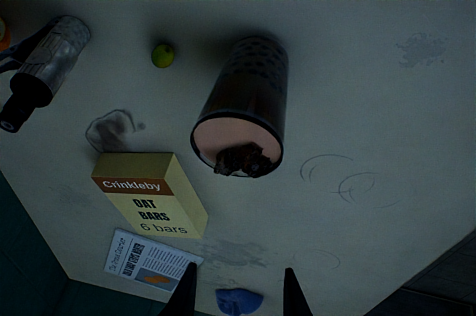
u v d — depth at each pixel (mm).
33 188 778
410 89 412
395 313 2386
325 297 898
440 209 559
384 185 543
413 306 2419
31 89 378
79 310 2232
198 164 597
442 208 556
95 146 618
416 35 365
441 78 394
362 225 633
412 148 478
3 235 1555
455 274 2223
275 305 1008
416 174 512
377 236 649
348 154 510
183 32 416
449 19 347
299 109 467
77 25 427
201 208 683
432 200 547
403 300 2434
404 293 2458
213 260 868
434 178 511
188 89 480
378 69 402
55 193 775
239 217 696
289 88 445
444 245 628
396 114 442
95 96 525
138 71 474
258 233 727
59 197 785
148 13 407
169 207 623
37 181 751
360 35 377
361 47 386
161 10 401
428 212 570
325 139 497
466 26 349
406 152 485
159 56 420
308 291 891
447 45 366
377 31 370
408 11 349
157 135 563
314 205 617
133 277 1052
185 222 651
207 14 394
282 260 795
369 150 496
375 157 504
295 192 601
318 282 841
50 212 851
